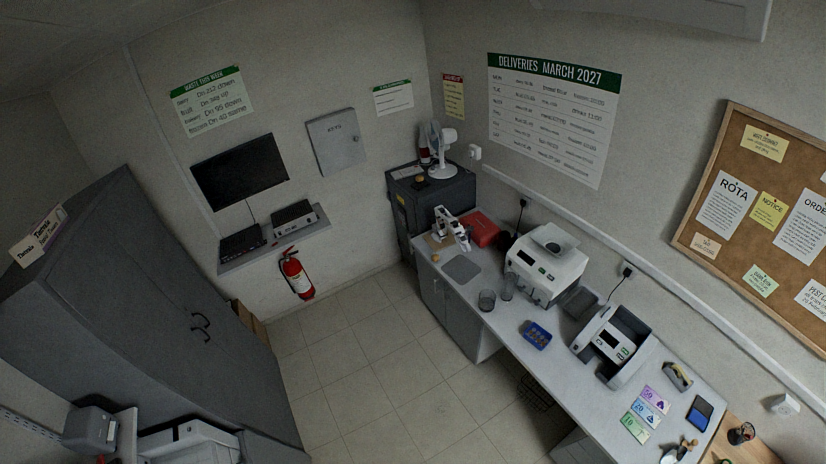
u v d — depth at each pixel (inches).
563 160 47.51
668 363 34.27
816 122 9.87
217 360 44.65
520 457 50.54
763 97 14.50
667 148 28.85
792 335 15.28
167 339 32.75
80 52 25.09
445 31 58.95
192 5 35.13
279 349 83.79
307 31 53.87
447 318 73.33
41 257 16.58
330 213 82.23
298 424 64.07
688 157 26.37
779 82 12.20
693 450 22.25
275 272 82.95
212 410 34.14
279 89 58.06
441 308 74.44
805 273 13.53
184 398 29.41
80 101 35.12
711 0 12.45
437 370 72.64
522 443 53.05
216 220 65.77
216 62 48.08
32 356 14.89
